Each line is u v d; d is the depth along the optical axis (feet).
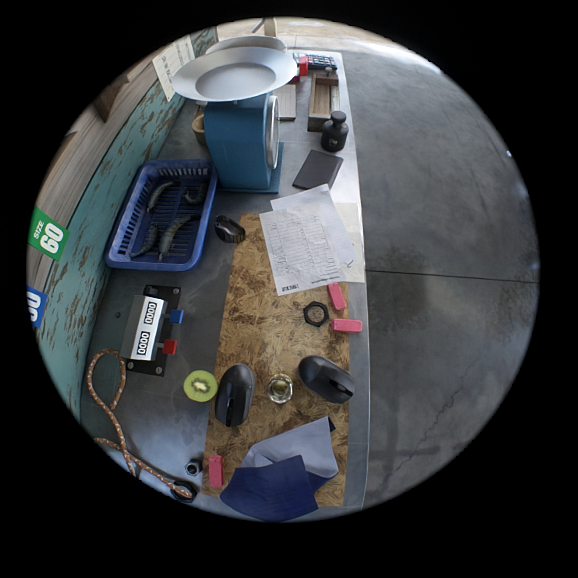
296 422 1.229
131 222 1.657
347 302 1.487
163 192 1.846
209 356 1.376
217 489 1.083
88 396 1.263
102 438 1.147
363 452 1.165
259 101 1.315
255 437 1.199
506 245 4.650
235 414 1.178
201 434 1.209
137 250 1.640
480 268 4.441
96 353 1.343
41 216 0.815
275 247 1.640
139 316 1.305
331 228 1.693
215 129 1.342
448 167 5.522
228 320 1.450
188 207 1.781
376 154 5.643
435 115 6.421
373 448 3.300
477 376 3.645
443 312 4.112
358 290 1.525
